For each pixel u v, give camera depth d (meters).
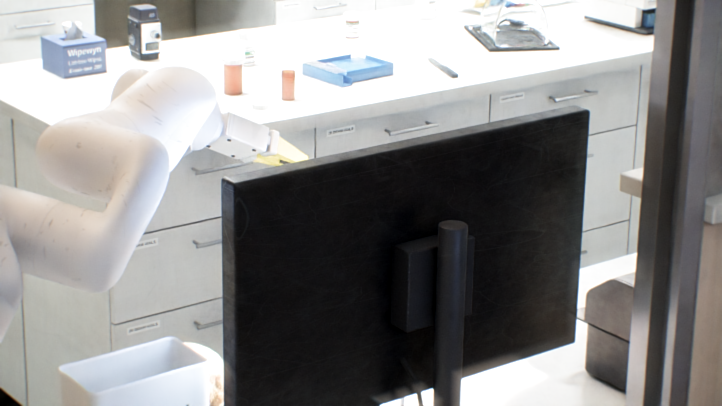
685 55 1.889
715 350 2.001
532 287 2.036
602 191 4.470
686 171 1.880
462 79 4.076
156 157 1.750
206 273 3.719
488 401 2.324
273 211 1.752
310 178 1.771
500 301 2.007
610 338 2.349
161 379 1.880
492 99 4.122
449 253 1.846
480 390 2.358
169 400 1.896
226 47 4.362
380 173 1.831
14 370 4.112
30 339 3.994
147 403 1.878
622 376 2.344
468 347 1.995
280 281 1.785
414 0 6.796
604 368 2.372
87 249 1.665
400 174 1.850
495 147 1.931
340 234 1.819
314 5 6.487
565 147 2.004
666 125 1.902
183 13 6.853
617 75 4.381
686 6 1.866
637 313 1.994
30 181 3.824
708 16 1.825
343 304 1.850
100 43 4.046
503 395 2.344
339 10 6.570
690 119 1.861
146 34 4.171
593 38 4.531
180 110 1.921
